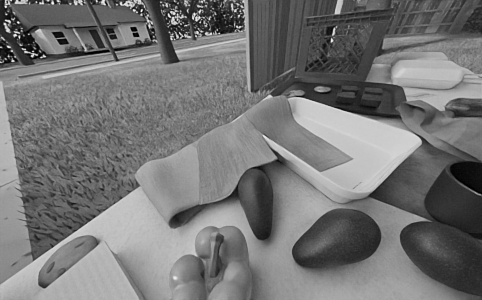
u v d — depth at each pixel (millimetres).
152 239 261
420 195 281
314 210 277
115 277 194
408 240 190
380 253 219
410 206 267
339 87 727
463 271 157
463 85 642
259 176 258
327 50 1115
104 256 214
